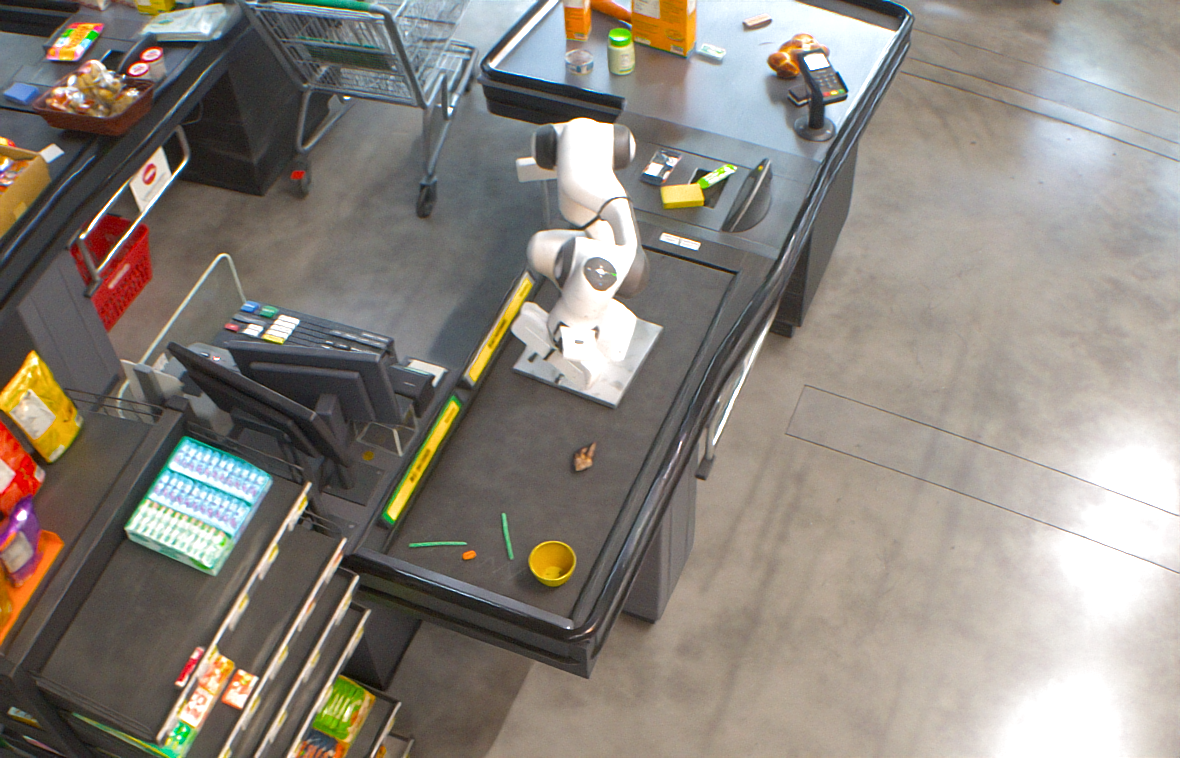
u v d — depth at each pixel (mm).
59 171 3946
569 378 2740
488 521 3219
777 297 3573
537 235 3094
